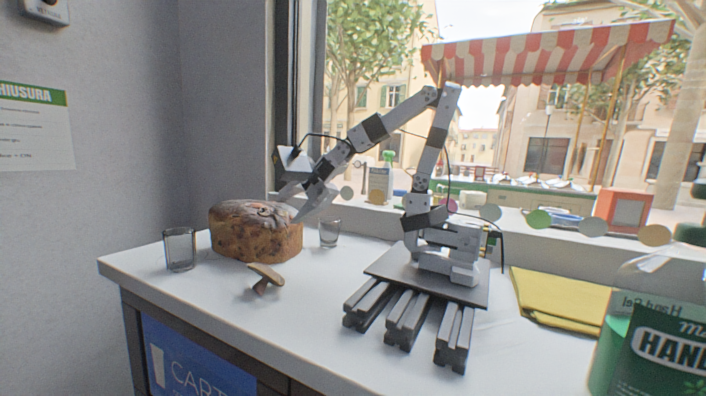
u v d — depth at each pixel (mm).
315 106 1022
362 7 8299
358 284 397
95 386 785
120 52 732
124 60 743
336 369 239
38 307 654
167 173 892
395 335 266
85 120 687
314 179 389
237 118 803
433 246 381
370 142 367
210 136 869
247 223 422
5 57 555
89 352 762
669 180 7605
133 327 449
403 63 20116
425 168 350
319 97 1008
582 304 356
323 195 398
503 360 262
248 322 296
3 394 617
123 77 747
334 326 298
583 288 402
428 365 250
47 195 643
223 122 832
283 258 447
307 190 413
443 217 370
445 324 266
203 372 376
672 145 7540
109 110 729
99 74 699
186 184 957
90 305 750
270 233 423
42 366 674
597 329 306
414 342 275
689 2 6858
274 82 764
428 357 260
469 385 230
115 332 816
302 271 428
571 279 429
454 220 375
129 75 759
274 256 435
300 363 252
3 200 581
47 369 683
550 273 476
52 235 660
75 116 669
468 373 243
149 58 797
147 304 413
